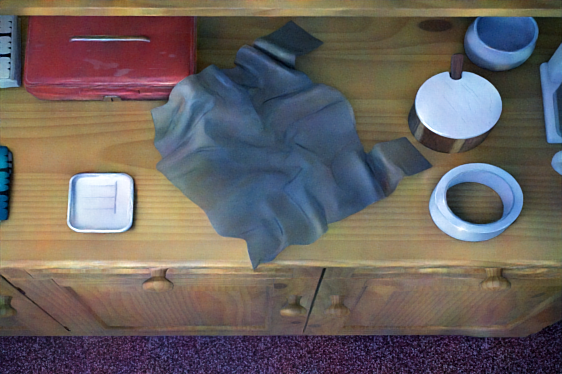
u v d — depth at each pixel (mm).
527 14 1057
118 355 2137
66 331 2024
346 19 1438
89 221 1337
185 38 1346
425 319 1900
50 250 1327
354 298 1672
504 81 1412
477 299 1692
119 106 1392
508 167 1372
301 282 1535
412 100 1401
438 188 1310
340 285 1560
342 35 1430
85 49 1338
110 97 1358
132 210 1335
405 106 1398
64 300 1678
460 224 1296
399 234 1341
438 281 1533
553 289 1631
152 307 1756
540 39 1433
